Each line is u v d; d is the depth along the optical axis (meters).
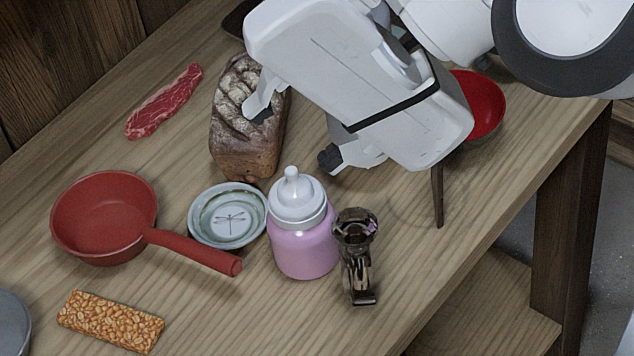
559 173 1.632
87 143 1.466
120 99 1.508
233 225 1.349
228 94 1.357
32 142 1.477
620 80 0.700
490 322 1.933
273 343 1.254
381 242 1.322
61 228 1.348
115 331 1.268
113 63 1.551
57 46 1.451
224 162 1.350
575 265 1.789
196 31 1.573
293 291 1.293
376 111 0.878
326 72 0.843
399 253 1.310
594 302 2.167
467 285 1.983
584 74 0.687
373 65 0.850
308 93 0.853
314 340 1.251
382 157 1.336
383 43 0.852
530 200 2.329
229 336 1.265
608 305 2.159
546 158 1.372
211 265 1.260
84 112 1.500
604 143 1.617
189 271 1.325
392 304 1.269
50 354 1.276
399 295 1.275
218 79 1.512
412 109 0.887
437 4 0.803
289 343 1.252
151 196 1.347
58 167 1.446
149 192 1.353
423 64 0.885
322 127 1.440
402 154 0.914
